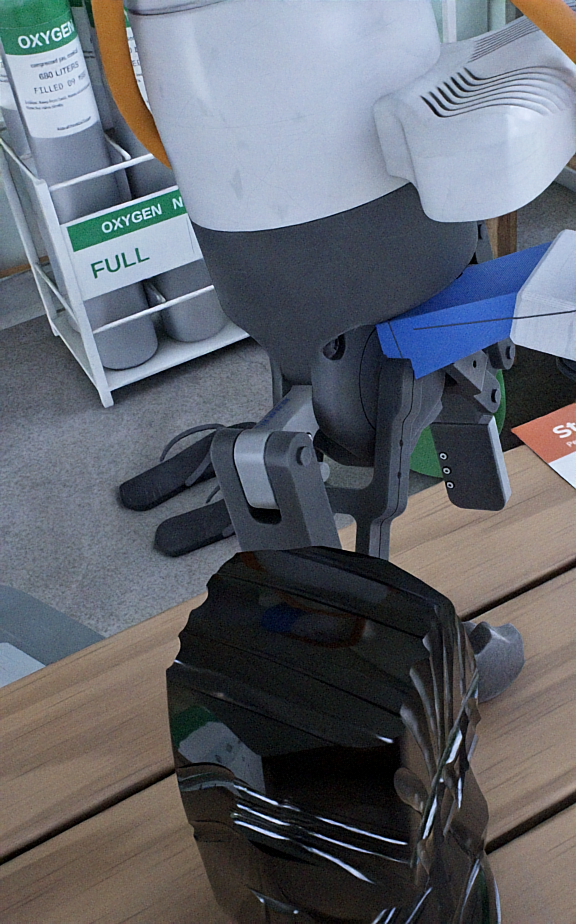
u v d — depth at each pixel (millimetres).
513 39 263
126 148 1660
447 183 227
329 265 269
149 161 1659
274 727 201
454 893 250
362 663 205
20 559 1560
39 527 1608
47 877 345
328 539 285
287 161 255
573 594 406
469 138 221
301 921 223
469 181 224
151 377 1873
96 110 1601
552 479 455
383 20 249
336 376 287
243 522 287
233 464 277
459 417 378
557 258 278
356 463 318
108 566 1526
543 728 363
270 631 213
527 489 452
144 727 383
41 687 404
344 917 222
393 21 251
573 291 267
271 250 270
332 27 243
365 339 298
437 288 282
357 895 216
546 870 326
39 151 1595
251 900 231
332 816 205
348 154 256
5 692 404
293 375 292
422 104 243
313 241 266
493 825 339
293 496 272
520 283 275
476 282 292
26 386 1899
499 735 363
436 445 389
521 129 222
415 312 295
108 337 1789
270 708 204
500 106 223
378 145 257
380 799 201
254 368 1855
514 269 286
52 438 1773
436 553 430
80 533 1587
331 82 247
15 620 1048
